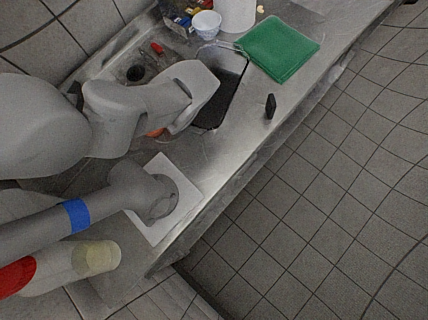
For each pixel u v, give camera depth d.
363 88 1.509
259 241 1.309
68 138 0.181
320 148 1.425
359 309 1.148
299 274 1.227
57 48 0.561
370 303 1.152
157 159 0.550
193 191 0.515
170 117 0.330
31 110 0.158
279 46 0.610
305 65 0.591
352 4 0.630
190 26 0.641
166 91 0.324
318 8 0.855
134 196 0.378
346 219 1.279
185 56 0.649
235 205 1.387
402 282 1.168
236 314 1.206
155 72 0.632
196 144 0.563
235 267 1.284
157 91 0.304
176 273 1.144
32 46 0.527
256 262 1.277
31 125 0.154
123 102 0.223
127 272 0.492
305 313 1.164
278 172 1.414
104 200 0.337
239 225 1.350
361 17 0.614
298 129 1.481
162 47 0.659
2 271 0.283
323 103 1.513
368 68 1.550
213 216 1.189
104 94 0.216
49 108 0.163
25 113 0.156
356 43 1.187
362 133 1.417
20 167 0.165
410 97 1.449
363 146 1.391
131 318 0.565
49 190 0.566
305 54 0.588
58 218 0.275
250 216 1.357
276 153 1.452
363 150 1.384
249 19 0.619
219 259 1.307
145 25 0.677
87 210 0.309
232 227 1.351
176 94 0.343
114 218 0.533
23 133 0.152
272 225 1.326
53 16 0.522
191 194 0.514
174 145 0.569
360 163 1.363
